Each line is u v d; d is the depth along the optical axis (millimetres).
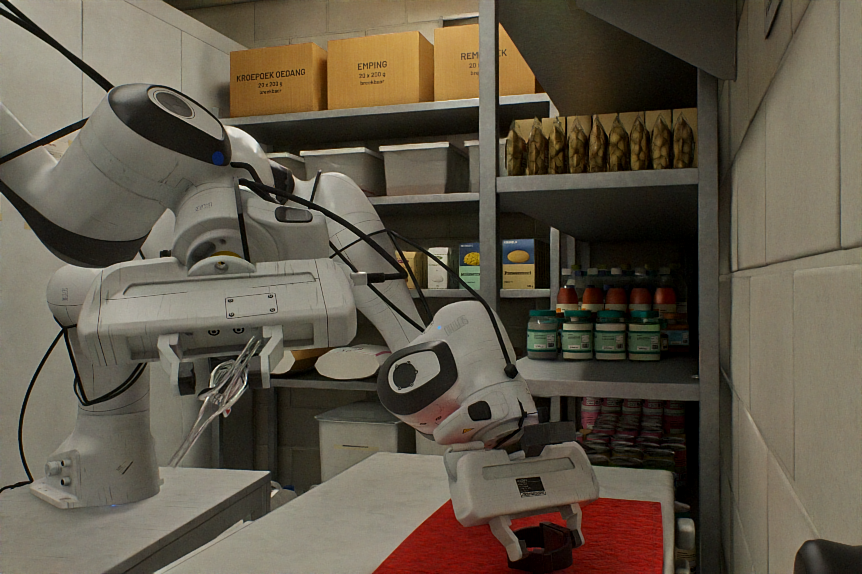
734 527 1344
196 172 655
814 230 568
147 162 630
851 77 450
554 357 1882
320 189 1102
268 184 706
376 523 1038
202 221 617
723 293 1597
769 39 830
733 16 1253
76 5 2659
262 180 699
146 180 641
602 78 2158
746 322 1103
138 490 1229
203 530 1169
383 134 3442
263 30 3773
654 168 1539
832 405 511
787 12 703
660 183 1425
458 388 934
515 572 847
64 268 1159
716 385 1392
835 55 496
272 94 3227
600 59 1976
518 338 3386
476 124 3237
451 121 3176
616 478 1275
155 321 553
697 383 1416
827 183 521
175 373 526
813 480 581
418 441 2718
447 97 2994
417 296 2982
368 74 3097
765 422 884
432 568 860
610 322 1959
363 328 3608
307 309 573
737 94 1230
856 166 438
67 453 1231
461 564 872
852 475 455
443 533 982
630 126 1683
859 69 431
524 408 903
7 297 2378
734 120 1291
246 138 741
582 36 1793
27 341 2450
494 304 1516
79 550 997
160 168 637
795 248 656
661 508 1102
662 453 2135
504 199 1638
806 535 614
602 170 1572
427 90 3136
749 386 1067
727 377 1541
